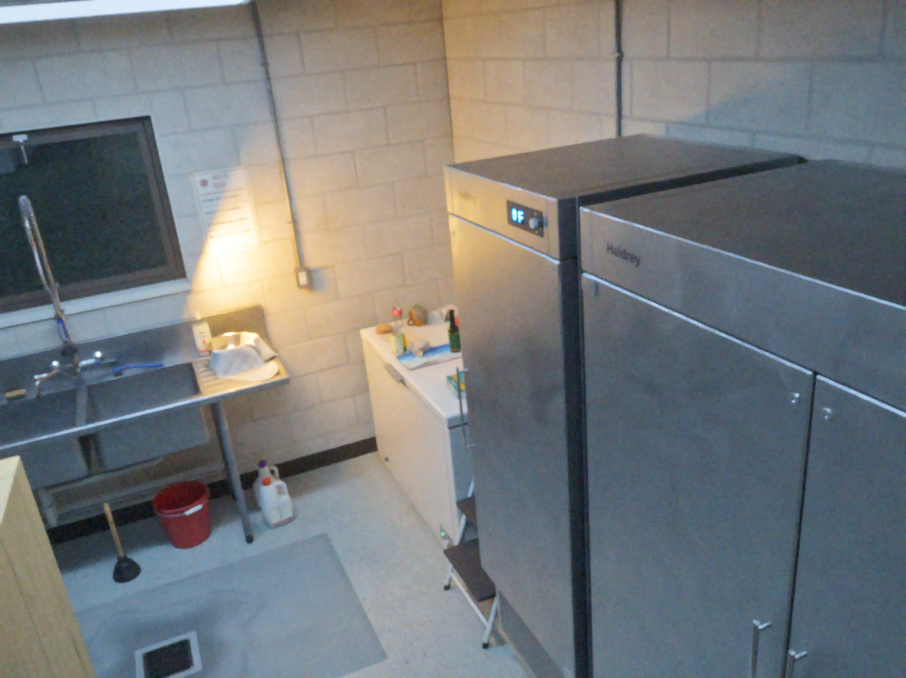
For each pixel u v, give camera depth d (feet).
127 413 11.590
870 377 3.712
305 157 13.376
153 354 13.284
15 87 11.349
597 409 6.231
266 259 13.660
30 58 11.314
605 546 6.652
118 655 11.029
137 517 14.195
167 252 13.244
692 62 8.129
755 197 5.572
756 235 4.688
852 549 4.068
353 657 10.605
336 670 10.414
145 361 13.267
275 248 13.662
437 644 10.709
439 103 14.032
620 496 6.213
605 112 9.754
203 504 13.191
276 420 14.715
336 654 10.684
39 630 2.426
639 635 6.456
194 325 13.361
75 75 11.607
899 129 6.156
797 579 4.514
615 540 6.461
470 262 7.959
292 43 12.697
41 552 2.672
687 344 4.961
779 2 6.935
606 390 6.032
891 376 3.602
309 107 13.133
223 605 11.825
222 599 11.956
